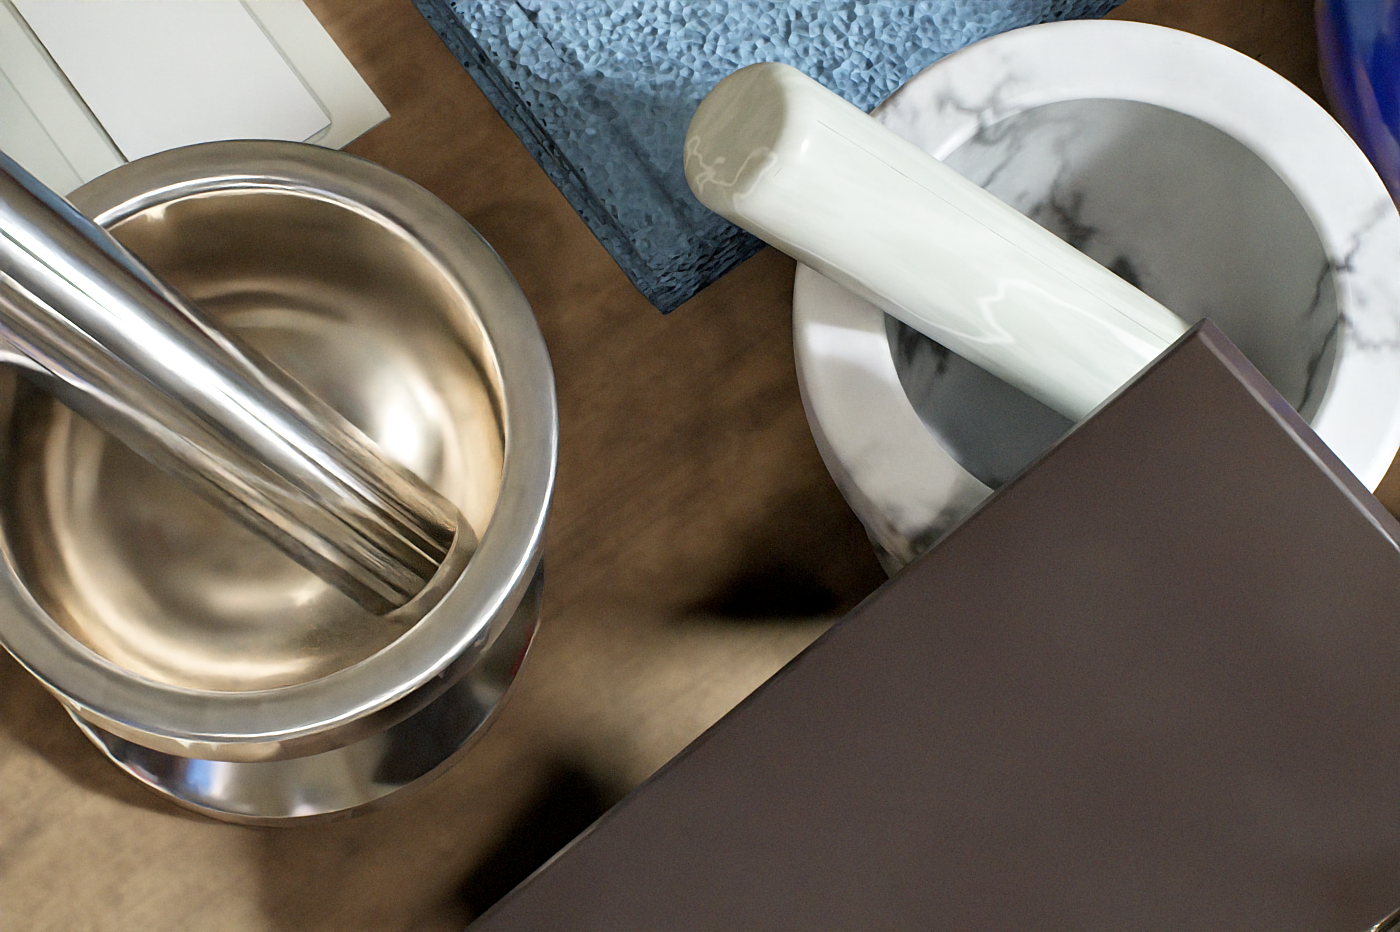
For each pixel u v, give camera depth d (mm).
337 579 572
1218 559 514
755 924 565
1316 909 530
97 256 539
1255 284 586
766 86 509
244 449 553
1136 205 593
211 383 549
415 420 604
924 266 527
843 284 531
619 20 646
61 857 620
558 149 642
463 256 561
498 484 589
